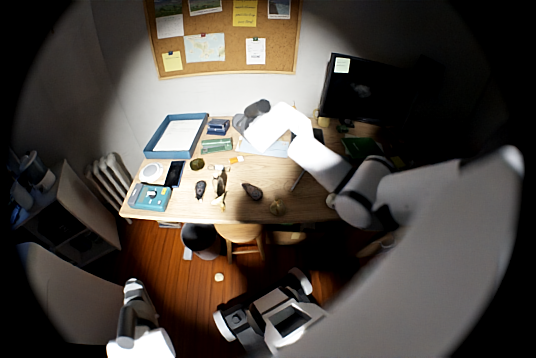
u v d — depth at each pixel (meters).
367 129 1.024
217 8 0.611
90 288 0.576
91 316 0.484
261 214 0.638
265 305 0.512
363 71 0.647
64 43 0.466
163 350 0.202
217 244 1.129
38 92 0.490
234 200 0.672
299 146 0.379
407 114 1.033
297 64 0.846
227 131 0.947
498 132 0.098
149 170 0.738
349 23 0.663
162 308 0.948
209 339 0.853
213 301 1.024
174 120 1.013
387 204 0.253
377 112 0.794
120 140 1.072
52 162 0.762
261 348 0.728
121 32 0.614
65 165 0.802
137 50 0.710
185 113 0.982
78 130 0.815
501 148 0.087
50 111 0.610
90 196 1.039
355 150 0.843
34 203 0.559
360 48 0.754
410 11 0.543
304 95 0.981
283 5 0.613
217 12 0.626
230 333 0.768
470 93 0.806
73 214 0.746
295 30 0.703
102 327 0.513
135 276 1.062
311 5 0.616
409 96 0.708
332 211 0.649
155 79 0.852
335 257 1.243
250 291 1.085
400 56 0.748
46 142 0.672
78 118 0.777
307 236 1.170
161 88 0.899
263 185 0.721
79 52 0.565
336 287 1.094
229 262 1.181
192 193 0.685
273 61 0.823
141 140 1.162
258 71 0.857
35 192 0.607
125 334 0.178
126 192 1.218
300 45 0.769
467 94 0.820
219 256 1.237
